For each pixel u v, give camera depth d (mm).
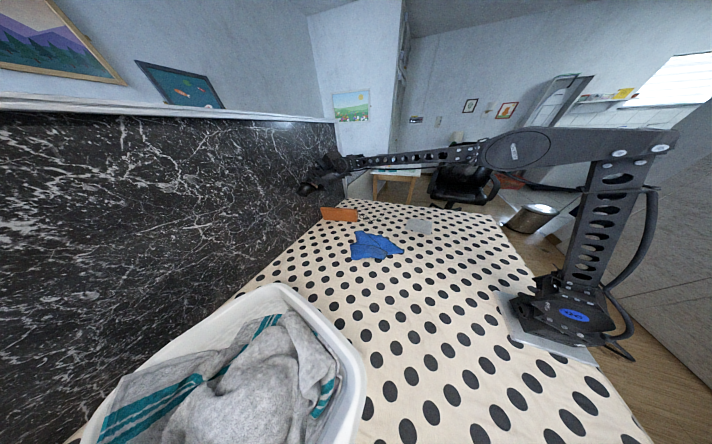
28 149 171
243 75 1264
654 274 831
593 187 182
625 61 1796
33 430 213
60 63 642
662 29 1606
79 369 236
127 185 237
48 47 616
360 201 997
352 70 1887
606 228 194
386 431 238
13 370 192
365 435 235
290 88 1706
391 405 260
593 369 290
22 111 165
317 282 475
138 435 193
